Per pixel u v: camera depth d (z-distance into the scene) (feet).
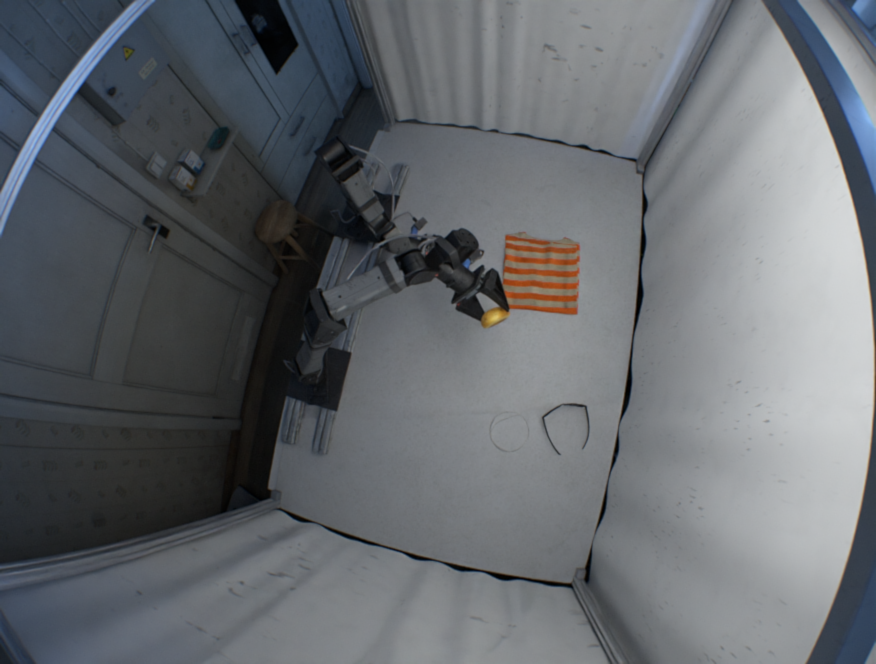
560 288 3.884
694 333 2.441
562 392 3.687
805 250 1.301
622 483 3.102
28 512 1.709
